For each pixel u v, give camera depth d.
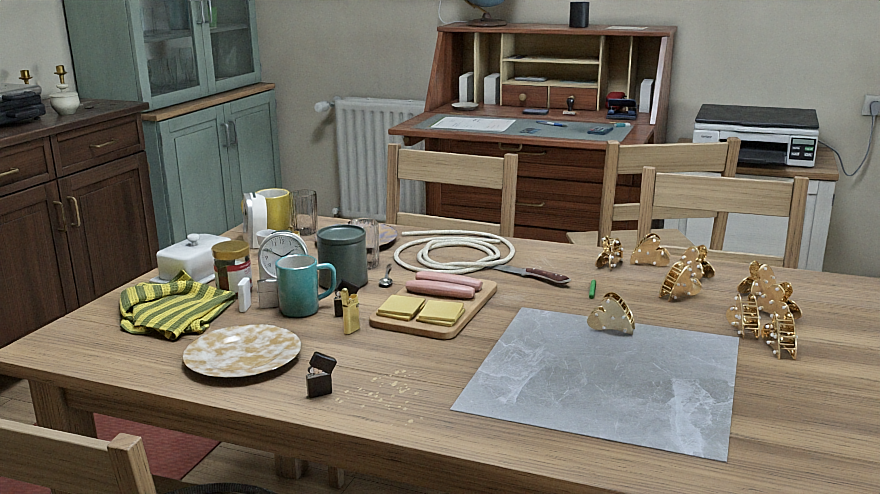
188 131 3.540
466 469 1.123
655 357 1.384
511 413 1.223
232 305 1.614
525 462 1.109
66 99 2.931
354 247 1.649
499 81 3.641
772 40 3.311
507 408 1.236
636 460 1.110
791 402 1.245
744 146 3.180
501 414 1.221
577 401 1.253
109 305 1.622
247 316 1.565
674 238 2.823
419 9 3.800
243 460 2.418
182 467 2.376
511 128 3.120
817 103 3.326
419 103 3.893
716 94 3.453
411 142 3.234
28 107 2.818
